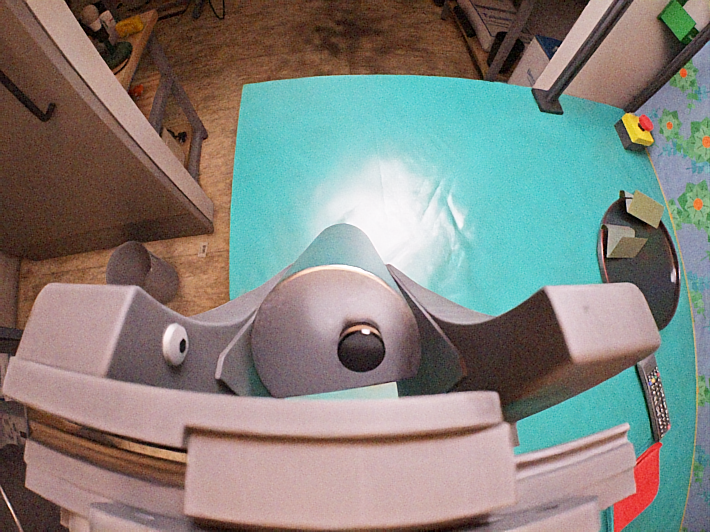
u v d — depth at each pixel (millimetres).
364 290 67
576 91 706
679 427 399
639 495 352
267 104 500
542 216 480
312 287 66
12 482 450
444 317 75
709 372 390
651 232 488
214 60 1632
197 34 1700
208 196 1409
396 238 454
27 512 427
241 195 457
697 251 440
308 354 69
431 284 442
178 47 1665
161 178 874
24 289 1219
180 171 1036
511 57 1354
